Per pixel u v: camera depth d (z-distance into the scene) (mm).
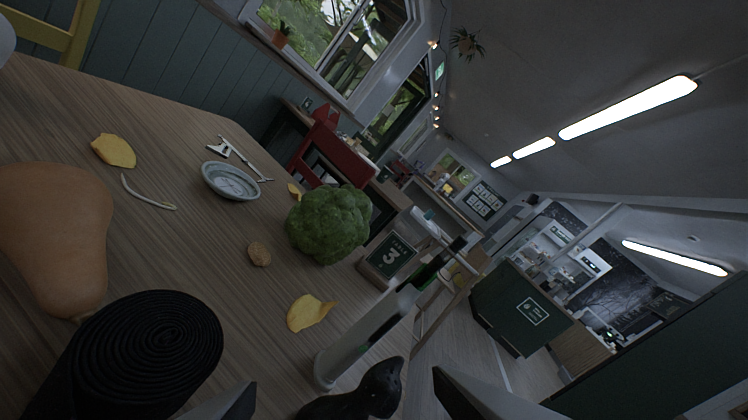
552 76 2339
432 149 7661
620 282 4855
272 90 1595
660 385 1585
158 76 1071
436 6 2352
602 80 1966
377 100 2859
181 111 514
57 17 761
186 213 313
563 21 1793
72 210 171
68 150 268
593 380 1921
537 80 2546
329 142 1039
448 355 2062
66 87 339
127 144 329
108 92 394
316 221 373
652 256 4100
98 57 891
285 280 341
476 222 7434
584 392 1906
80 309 162
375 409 173
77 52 623
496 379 2335
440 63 3465
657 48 1490
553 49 2068
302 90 1803
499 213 7105
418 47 2676
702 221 2478
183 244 275
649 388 1617
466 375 73
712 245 2681
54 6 743
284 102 1615
